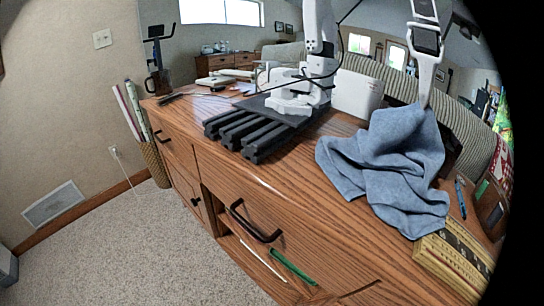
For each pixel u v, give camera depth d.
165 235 0.901
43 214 0.736
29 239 0.643
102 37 0.624
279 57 0.740
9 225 0.485
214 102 0.460
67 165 0.809
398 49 2.954
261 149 0.216
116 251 0.798
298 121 0.245
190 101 0.492
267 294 0.615
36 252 0.649
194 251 0.820
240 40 2.892
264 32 3.127
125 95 0.914
